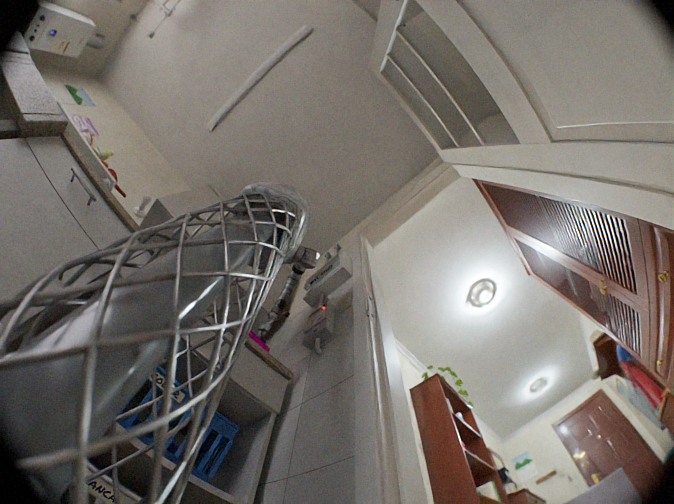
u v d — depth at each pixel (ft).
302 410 2.359
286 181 6.832
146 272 1.074
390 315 8.151
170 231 4.272
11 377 0.354
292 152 6.571
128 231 2.254
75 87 4.408
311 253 3.628
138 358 0.733
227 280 1.182
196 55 5.616
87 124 3.974
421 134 6.332
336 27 5.430
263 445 2.028
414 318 8.179
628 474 5.021
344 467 1.478
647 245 1.779
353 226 7.211
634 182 1.384
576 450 7.690
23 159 1.381
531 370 9.095
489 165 3.952
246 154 6.593
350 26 5.414
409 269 7.605
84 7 3.340
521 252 6.125
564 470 7.369
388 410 1.819
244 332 1.501
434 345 8.555
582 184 2.035
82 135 3.460
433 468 4.494
